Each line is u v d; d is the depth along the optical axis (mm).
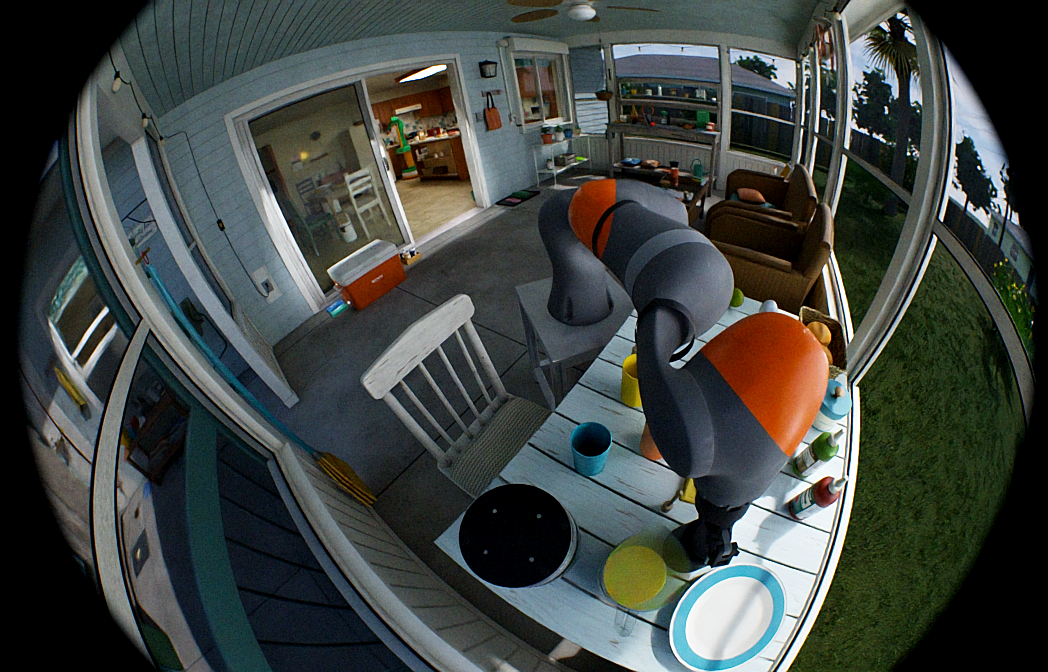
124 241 286
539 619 380
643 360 284
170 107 721
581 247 983
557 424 689
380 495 1289
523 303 1210
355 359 2051
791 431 175
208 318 1743
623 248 395
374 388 674
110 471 93
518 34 2919
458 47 2487
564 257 938
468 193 4589
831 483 329
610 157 4061
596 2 1734
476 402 1662
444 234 3440
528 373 1768
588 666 640
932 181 214
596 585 417
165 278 1308
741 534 421
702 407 209
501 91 3143
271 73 1320
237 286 1909
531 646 733
